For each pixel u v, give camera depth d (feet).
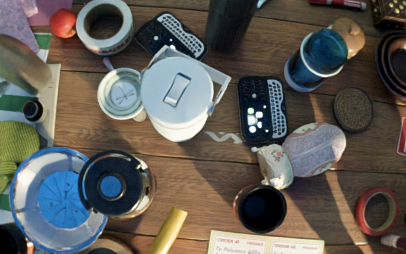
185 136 1.847
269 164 2.036
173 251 2.209
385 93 2.373
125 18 2.245
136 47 2.383
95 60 2.368
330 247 2.222
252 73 2.371
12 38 1.753
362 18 2.449
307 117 2.337
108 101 2.288
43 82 2.198
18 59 1.801
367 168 2.297
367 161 2.304
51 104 2.322
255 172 2.284
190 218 2.240
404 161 2.307
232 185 2.271
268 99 2.287
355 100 2.326
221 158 2.293
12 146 2.218
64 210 2.149
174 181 2.269
